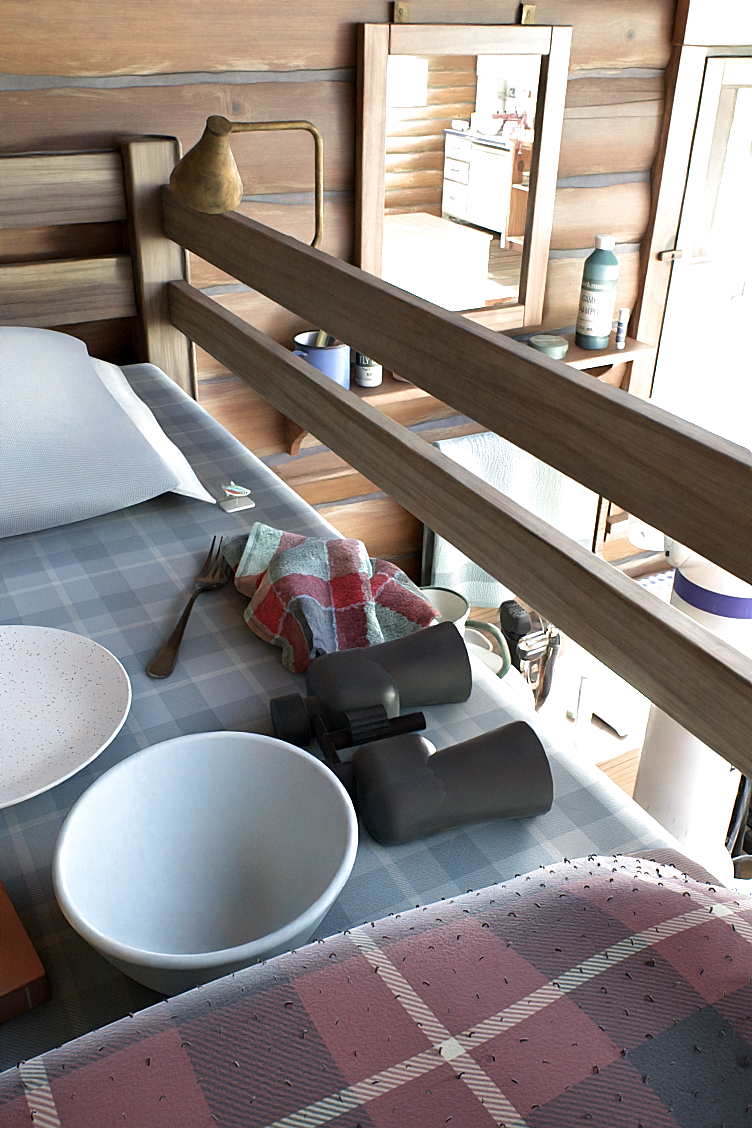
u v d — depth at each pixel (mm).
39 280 1263
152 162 1243
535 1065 309
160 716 681
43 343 1063
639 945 345
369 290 847
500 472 1740
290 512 956
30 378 947
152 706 690
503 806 577
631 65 1640
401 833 566
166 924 518
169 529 920
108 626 777
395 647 676
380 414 913
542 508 1841
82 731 650
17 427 868
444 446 1673
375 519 1788
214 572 854
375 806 562
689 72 1668
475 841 586
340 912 538
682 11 1608
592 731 1705
